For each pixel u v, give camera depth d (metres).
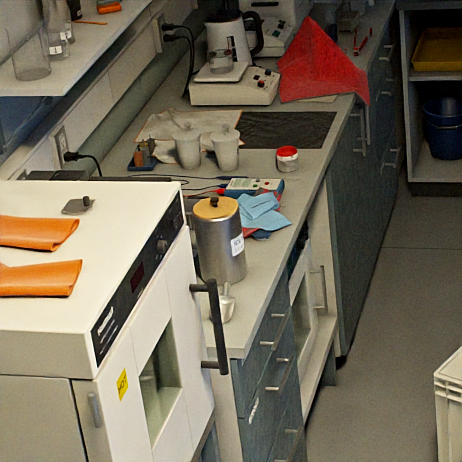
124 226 2.521
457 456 3.648
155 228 2.521
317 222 4.021
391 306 4.680
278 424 3.335
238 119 4.078
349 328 4.284
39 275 2.369
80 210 2.584
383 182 4.908
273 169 3.725
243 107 4.167
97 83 3.750
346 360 4.405
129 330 2.384
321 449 3.988
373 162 4.676
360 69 4.319
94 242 2.475
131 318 2.410
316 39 4.290
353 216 4.310
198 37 4.825
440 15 5.606
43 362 2.242
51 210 2.621
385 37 4.879
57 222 2.532
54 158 3.449
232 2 5.155
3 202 2.681
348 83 4.213
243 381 2.988
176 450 2.672
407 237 5.123
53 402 2.282
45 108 3.521
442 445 3.667
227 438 3.049
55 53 3.202
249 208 3.473
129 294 2.387
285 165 3.687
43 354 2.233
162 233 2.563
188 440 2.751
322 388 4.275
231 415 3.011
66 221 2.528
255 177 3.691
